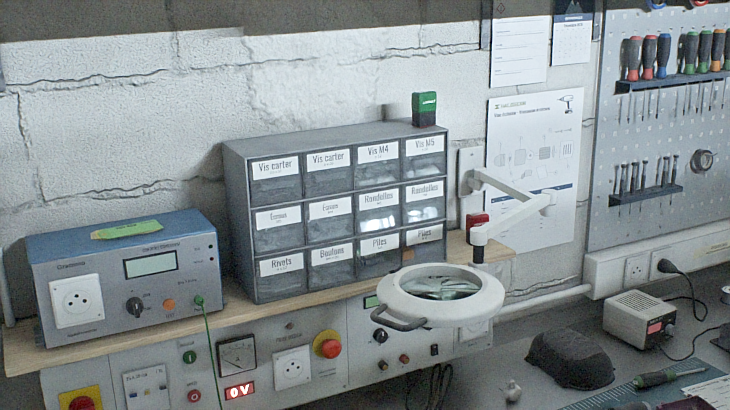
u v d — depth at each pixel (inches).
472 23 59.24
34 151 47.08
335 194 51.04
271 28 51.88
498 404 60.67
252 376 53.60
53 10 45.29
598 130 67.72
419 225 55.02
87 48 46.79
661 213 76.01
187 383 51.36
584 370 62.15
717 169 76.99
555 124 65.77
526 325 70.67
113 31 47.21
